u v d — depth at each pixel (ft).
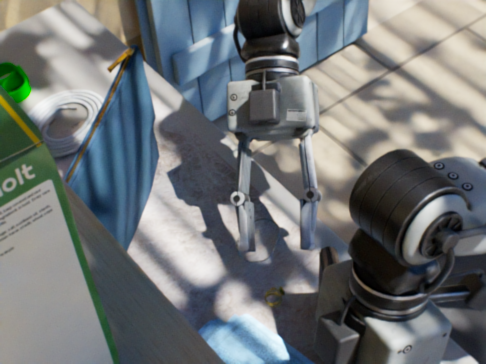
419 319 2.231
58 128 4.180
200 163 3.963
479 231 2.104
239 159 3.538
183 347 1.610
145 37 7.123
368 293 2.194
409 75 8.452
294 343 3.336
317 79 8.486
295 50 3.515
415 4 9.154
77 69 4.449
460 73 8.434
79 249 1.266
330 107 8.233
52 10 4.786
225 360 3.245
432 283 2.146
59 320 1.327
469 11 9.034
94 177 3.240
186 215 3.773
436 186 2.027
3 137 1.121
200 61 7.442
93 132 3.264
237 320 3.365
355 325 2.256
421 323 2.220
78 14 4.746
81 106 4.269
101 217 3.303
